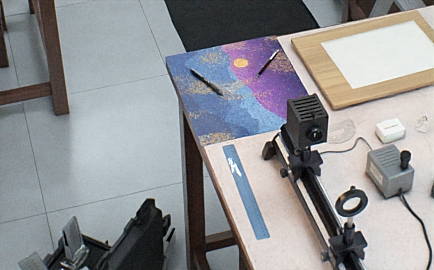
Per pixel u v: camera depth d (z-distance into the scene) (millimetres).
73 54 4187
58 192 3554
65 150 3726
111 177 3614
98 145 3748
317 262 2200
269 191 2373
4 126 3832
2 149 3730
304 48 2774
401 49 2768
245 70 2734
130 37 4280
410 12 2908
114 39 4269
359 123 2563
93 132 3805
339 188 2380
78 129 3818
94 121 3854
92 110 3905
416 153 2473
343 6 4257
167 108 3914
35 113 3892
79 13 4420
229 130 2542
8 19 4386
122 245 2797
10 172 3634
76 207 3496
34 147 3739
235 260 3305
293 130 2244
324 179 2404
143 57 4170
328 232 2187
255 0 4490
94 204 3508
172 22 4360
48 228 3418
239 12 4417
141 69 4107
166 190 3562
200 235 3131
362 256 2133
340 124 2560
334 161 2453
